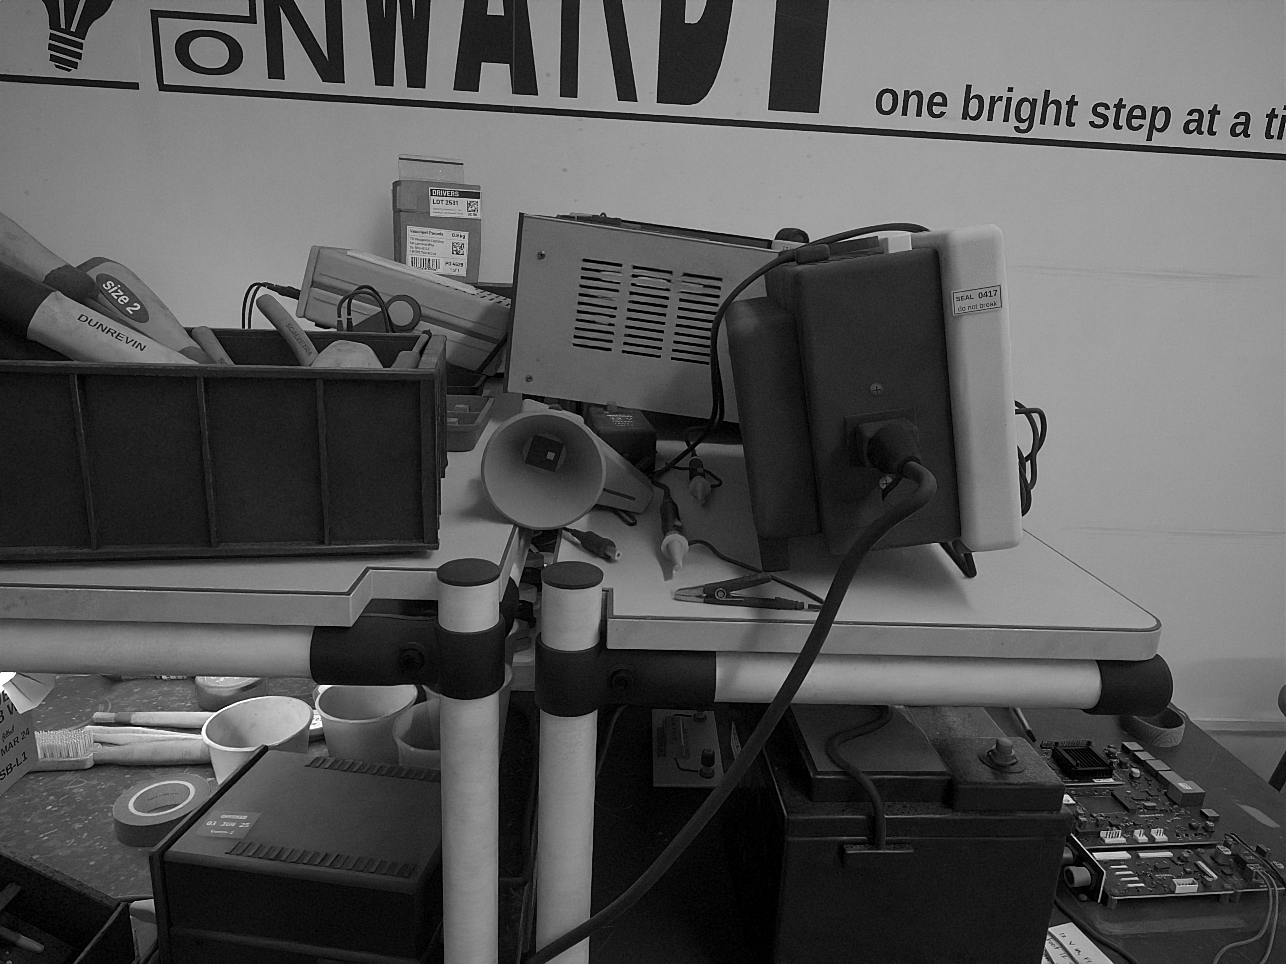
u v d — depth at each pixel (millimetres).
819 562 473
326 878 482
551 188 1487
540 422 476
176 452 389
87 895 500
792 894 477
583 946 441
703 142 1480
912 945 492
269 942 499
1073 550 1715
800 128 1482
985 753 499
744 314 478
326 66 1419
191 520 399
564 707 396
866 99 1476
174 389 382
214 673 388
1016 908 490
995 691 408
